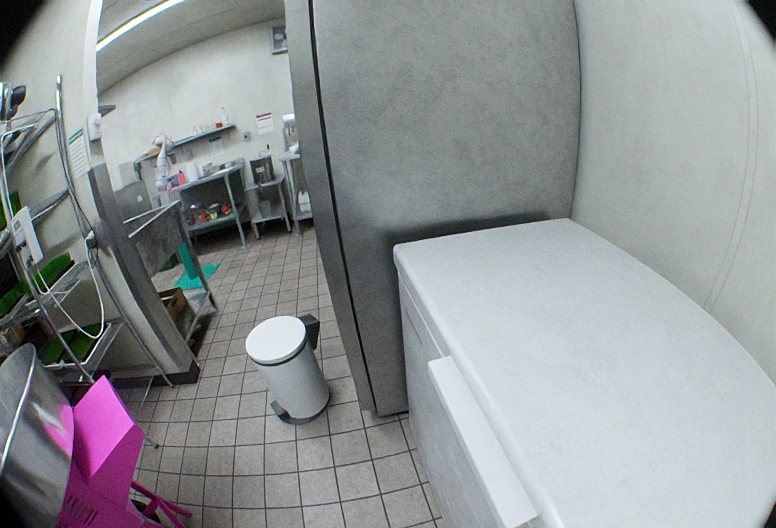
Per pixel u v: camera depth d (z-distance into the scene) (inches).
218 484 32.05
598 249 21.93
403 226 26.85
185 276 96.01
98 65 41.84
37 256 13.68
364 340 33.05
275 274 91.32
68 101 15.39
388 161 23.27
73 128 18.74
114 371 43.03
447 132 23.05
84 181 24.44
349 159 22.35
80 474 7.69
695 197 13.76
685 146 13.17
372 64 18.50
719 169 10.22
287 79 104.47
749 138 5.72
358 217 25.25
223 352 60.10
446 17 17.11
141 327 40.98
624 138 20.08
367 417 45.39
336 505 31.52
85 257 30.17
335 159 22.04
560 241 23.69
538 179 27.79
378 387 38.47
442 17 17.07
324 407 46.82
